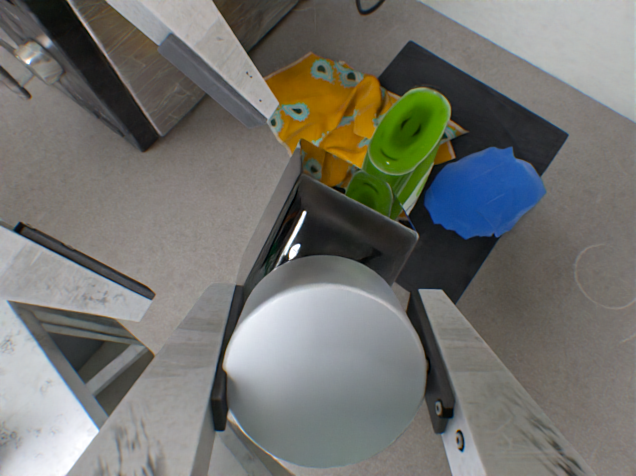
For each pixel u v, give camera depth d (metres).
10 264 0.088
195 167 0.556
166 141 0.568
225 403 0.081
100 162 0.559
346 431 0.084
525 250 0.518
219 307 0.095
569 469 0.067
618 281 0.505
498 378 0.082
